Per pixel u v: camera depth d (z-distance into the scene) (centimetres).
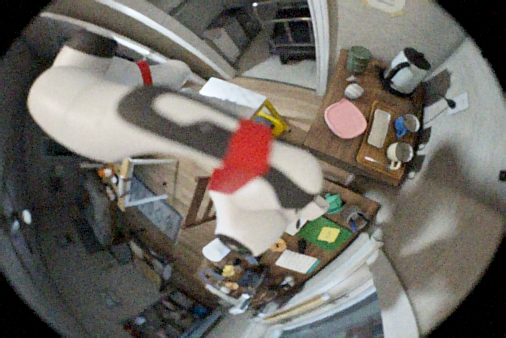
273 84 136.2
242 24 106.2
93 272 160.2
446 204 13.6
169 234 209.0
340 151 49.3
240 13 98.5
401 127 33.4
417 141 35.4
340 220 53.4
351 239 50.6
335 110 43.6
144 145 10.8
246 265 72.0
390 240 29.0
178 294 205.6
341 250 54.8
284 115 134.2
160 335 76.5
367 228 47.3
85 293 90.2
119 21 39.0
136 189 241.8
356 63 35.5
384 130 40.3
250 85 146.2
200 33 104.9
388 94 38.1
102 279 159.0
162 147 11.1
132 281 205.1
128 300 144.8
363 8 14.0
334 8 21.2
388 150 38.6
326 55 56.1
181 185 189.1
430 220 17.1
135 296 166.3
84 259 175.4
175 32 66.7
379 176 43.0
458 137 12.6
